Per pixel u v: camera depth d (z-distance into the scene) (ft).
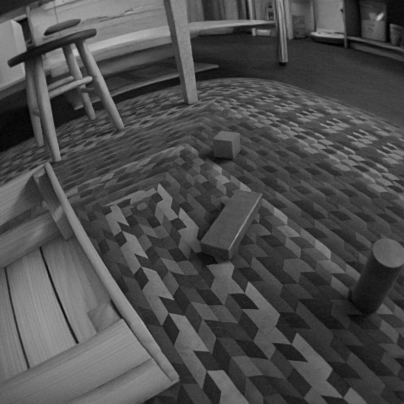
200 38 9.101
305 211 1.355
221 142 1.763
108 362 0.523
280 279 1.066
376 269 0.742
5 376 0.727
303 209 1.369
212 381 0.769
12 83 2.529
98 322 0.532
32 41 7.663
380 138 1.867
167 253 1.254
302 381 0.721
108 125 2.677
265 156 1.808
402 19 4.763
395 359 0.686
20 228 1.200
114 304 0.564
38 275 1.153
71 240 1.325
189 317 0.985
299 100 2.610
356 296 0.874
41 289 1.084
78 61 7.856
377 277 0.748
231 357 0.836
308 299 0.968
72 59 2.331
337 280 1.010
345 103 2.519
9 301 1.031
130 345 0.540
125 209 1.545
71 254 1.246
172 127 2.356
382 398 0.587
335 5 6.385
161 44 8.933
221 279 1.109
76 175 1.941
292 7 7.839
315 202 1.398
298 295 0.993
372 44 5.297
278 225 1.305
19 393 0.401
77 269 1.167
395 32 4.588
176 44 2.395
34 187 1.173
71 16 7.973
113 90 3.850
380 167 1.555
